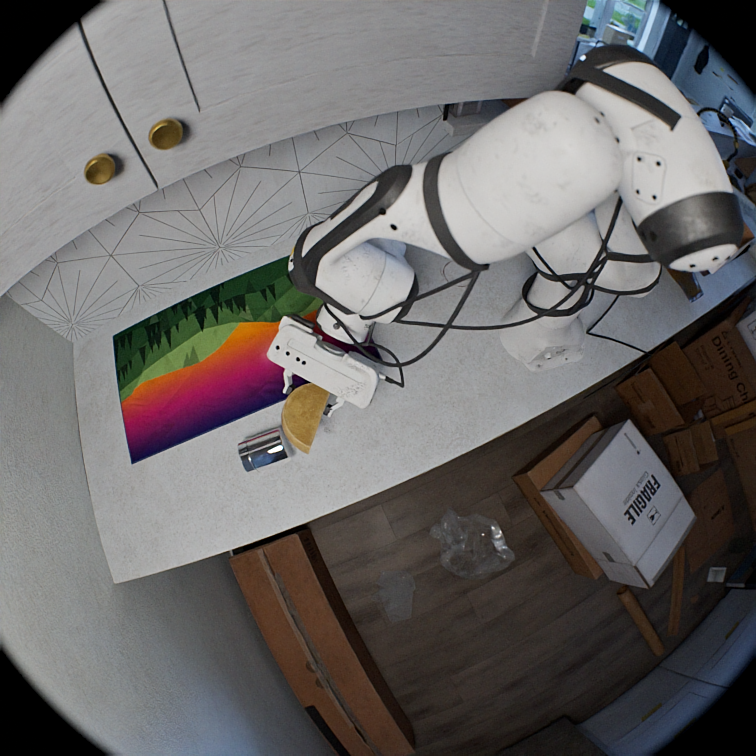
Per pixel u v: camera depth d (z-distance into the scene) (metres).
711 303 0.890
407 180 0.299
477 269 0.346
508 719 1.181
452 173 0.267
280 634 1.140
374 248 0.478
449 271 0.891
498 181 0.233
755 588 1.004
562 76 0.364
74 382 0.788
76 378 0.790
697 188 0.169
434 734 1.168
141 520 0.679
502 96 0.385
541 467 1.426
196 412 0.765
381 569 1.471
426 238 0.317
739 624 0.876
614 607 1.364
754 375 1.225
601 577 1.425
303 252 0.436
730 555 1.381
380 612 1.404
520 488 1.565
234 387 0.786
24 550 0.398
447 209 0.281
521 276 0.890
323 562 1.451
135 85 0.206
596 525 1.111
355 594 1.431
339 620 1.194
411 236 0.325
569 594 1.407
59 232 0.289
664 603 1.339
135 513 0.684
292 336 0.615
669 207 0.189
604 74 0.182
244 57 0.241
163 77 0.215
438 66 0.319
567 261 0.502
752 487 1.423
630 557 1.019
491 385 0.792
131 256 0.712
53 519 0.526
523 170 0.216
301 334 0.612
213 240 0.807
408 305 0.498
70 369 0.784
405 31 0.270
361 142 0.730
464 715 1.206
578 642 1.314
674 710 0.700
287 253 0.908
